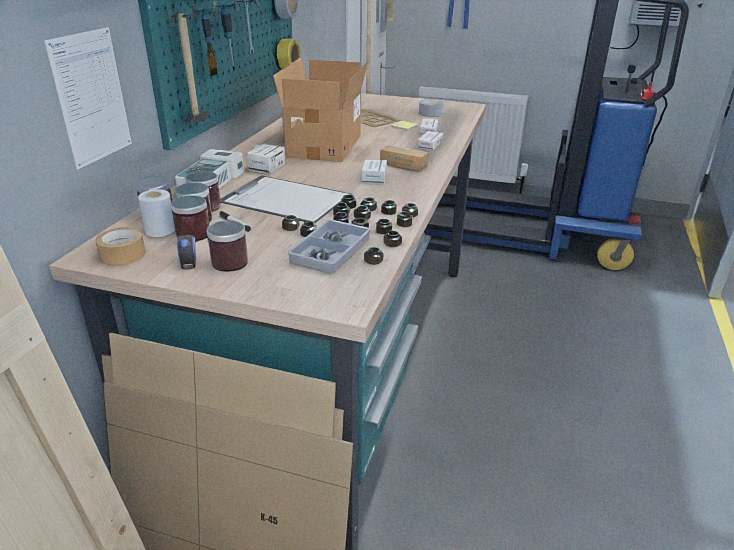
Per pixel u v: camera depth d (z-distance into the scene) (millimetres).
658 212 3748
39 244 1375
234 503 1520
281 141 2184
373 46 3516
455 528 1797
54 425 1176
